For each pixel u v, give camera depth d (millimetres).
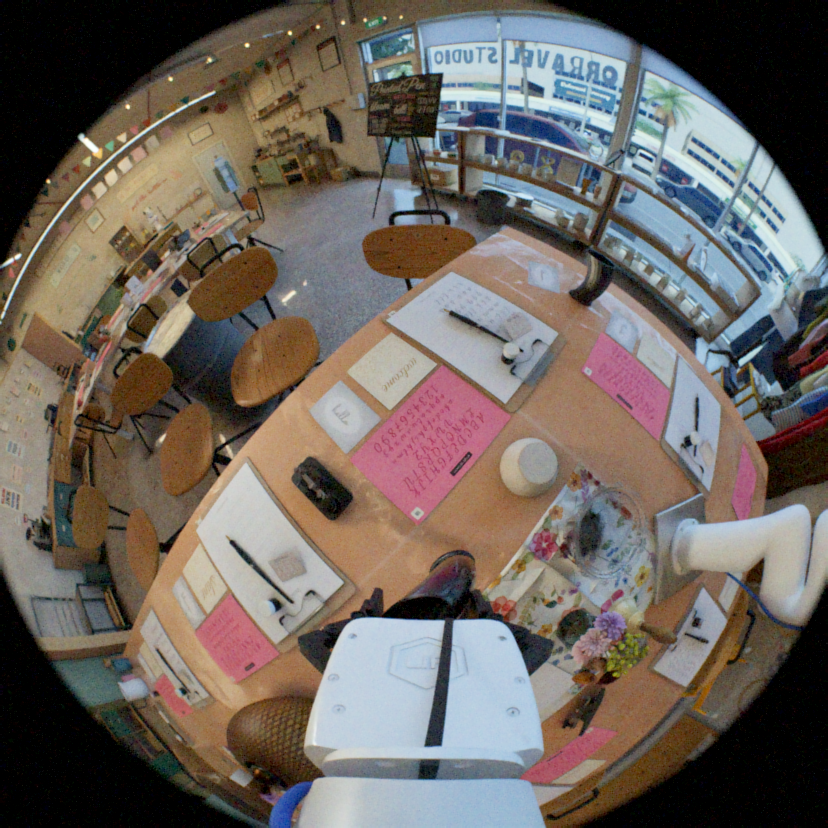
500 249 600
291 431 450
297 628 308
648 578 280
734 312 761
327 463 422
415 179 2192
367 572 353
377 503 392
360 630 106
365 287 1634
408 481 400
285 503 402
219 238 1024
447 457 408
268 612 293
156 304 919
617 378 430
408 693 59
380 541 370
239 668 265
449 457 408
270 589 339
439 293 534
